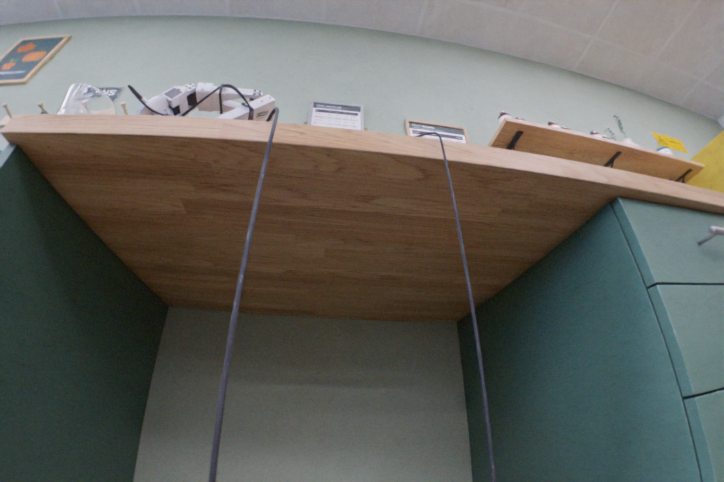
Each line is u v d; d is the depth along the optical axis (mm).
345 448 799
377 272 697
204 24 1814
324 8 1881
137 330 741
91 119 371
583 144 1369
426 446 824
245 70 1587
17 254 379
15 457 342
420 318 983
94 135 362
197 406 800
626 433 383
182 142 381
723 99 2183
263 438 785
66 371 480
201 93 608
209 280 747
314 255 632
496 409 736
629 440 376
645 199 467
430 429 849
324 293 804
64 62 1496
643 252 407
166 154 397
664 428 328
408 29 2000
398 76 1726
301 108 1474
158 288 804
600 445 424
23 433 366
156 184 448
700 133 2126
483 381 249
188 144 384
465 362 933
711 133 2188
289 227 547
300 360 907
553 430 534
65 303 485
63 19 1757
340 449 796
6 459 325
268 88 1526
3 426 331
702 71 2003
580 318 517
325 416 836
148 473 690
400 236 571
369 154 403
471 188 457
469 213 510
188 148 390
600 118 1869
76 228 510
